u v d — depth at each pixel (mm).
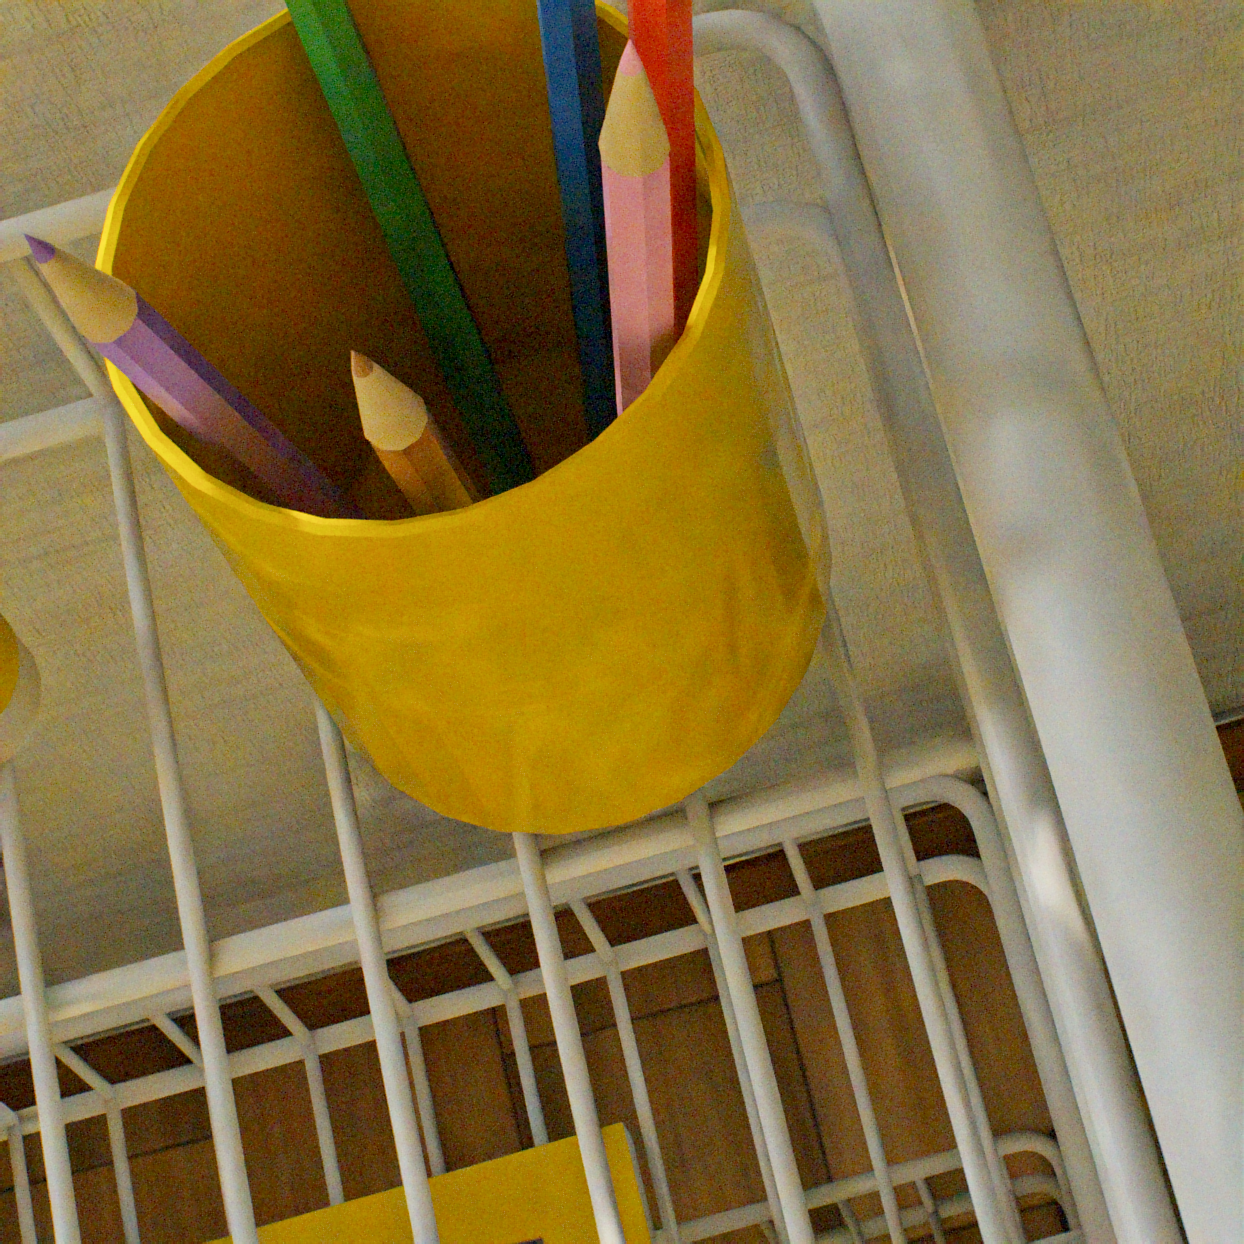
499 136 433
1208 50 760
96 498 820
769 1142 430
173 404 370
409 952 1119
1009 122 404
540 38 408
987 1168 424
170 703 927
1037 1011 680
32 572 845
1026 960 685
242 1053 759
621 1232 429
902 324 426
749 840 708
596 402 453
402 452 356
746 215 497
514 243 457
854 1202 1117
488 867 459
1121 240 825
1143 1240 366
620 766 434
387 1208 723
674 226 389
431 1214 434
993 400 381
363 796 1011
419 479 364
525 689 407
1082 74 756
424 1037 1170
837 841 1113
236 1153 442
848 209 434
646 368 377
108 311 349
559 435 478
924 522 413
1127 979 351
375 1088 1164
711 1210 1124
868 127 406
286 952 459
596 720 420
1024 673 373
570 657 402
